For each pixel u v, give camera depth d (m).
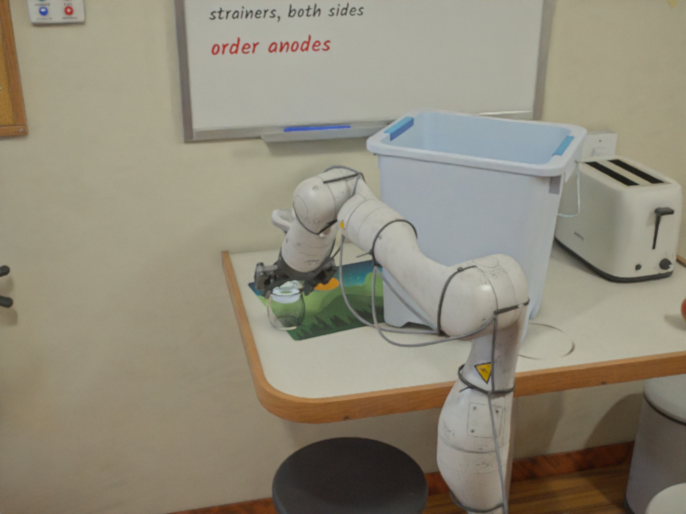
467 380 1.077
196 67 1.652
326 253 1.345
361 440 1.704
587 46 1.847
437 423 2.154
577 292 1.668
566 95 1.881
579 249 1.790
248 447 2.045
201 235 1.804
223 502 2.091
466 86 1.802
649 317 1.573
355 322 1.546
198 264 1.829
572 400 2.232
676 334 1.514
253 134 1.727
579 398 2.235
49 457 1.926
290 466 1.627
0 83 1.577
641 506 2.105
